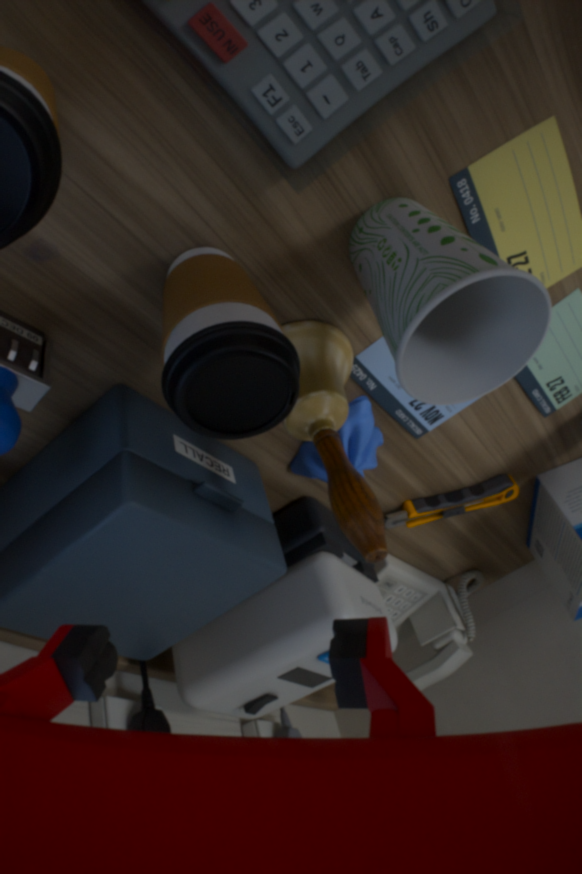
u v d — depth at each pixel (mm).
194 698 461
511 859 74
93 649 163
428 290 247
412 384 284
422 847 78
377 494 536
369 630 144
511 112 297
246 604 474
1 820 94
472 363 302
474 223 343
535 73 281
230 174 286
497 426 506
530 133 308
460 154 309
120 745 110
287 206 306
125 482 302
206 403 252
